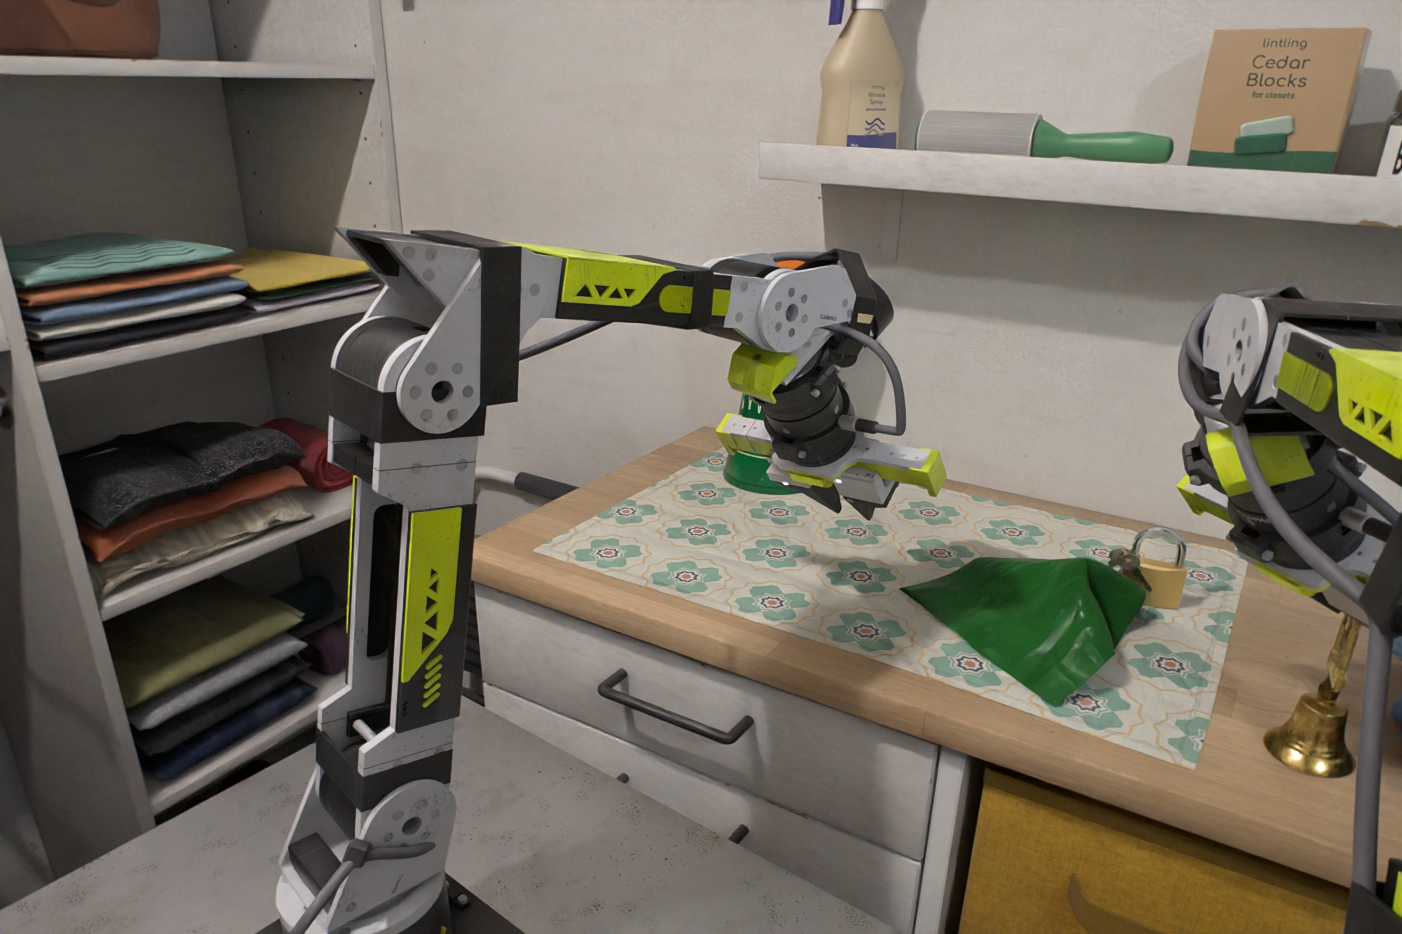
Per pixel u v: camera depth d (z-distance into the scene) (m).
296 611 1.505
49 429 1.098
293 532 1.416
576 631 0.895
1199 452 0.544
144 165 1.461
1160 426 0.983
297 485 1.414
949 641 0.792
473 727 0.849
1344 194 0.727
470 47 1.277
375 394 0.470
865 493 0.755
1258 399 0.462
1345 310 0.449
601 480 1.097
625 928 0.650
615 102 1.190
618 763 0.926
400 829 0.549
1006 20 0.933
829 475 0.738
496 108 1.288
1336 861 0.586
